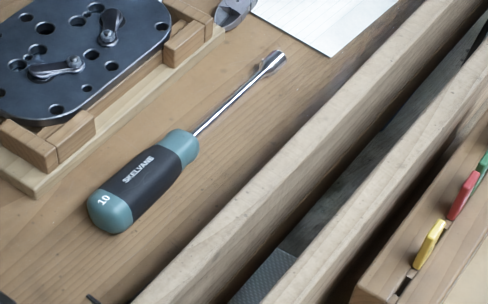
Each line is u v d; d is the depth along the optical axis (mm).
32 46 668
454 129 605
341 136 635
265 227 595
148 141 667
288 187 588
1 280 581
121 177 607
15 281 581
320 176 649
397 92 714
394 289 480
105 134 656
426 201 521
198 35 701
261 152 669
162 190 622
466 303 552
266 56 718
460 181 533
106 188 600
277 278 1338
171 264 520
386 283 482
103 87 646
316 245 490
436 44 740
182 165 636
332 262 485
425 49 713
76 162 642
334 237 494
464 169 539
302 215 671
